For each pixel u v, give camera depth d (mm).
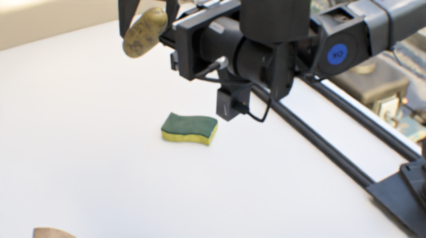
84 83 1222
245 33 510
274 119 1091
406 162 967
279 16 485
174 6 680
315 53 529
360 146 1011
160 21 665
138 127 1072
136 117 1102
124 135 1050
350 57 559
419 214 816
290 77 549
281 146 1015
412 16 546
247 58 531
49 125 1080
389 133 1013
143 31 679
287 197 896
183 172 954
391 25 539
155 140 1035
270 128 1065
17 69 1286
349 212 861
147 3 1550
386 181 886
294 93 1175
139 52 710
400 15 541
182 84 1212
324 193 902
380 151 997
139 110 1124
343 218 850
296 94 1172
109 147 1017
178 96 1169
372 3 557
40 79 1242
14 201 887
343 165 942
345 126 1068
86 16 1465
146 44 696
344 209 868
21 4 1339
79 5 1435
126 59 1317
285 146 1015
